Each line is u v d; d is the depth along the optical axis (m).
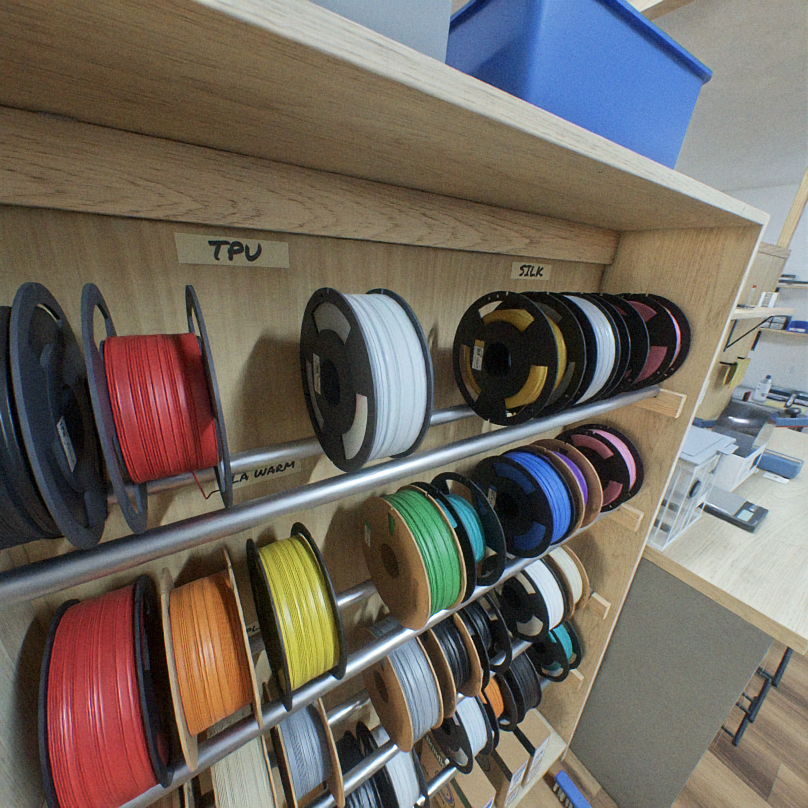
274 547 0.451
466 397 0.597
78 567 0.256
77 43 0.186
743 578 0.819
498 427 0.810
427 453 0.433
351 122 0.269
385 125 0.271
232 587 0.390
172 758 0.371
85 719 0.288
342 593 0.586
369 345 0.314
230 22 0.162
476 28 0.327
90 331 0.220
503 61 0.310
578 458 0.715
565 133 0.290
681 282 0.715
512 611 0.849
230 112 0.264
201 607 0.377
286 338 0.476
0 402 0.196
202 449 0.281
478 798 0.879
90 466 0.295
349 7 0.209
